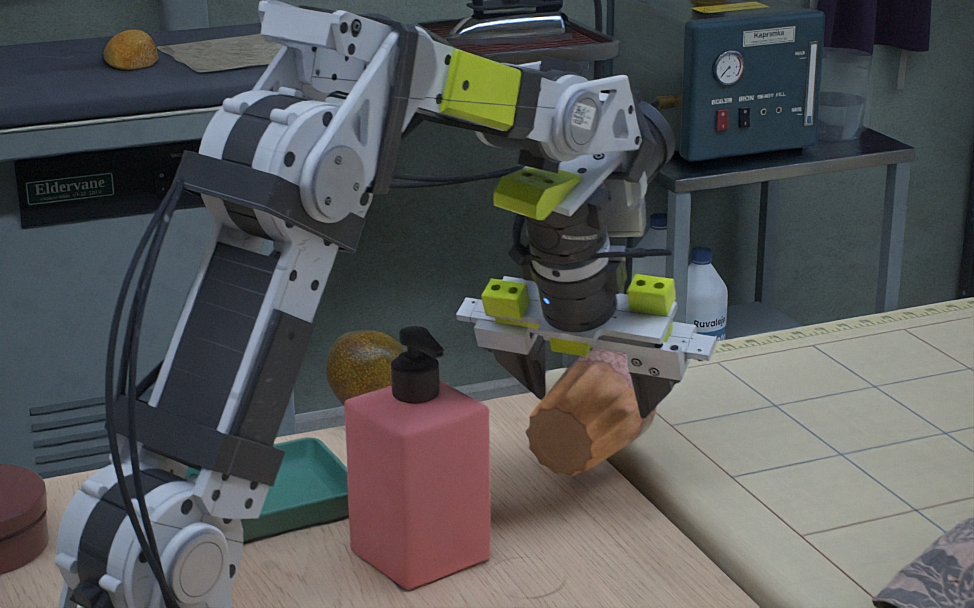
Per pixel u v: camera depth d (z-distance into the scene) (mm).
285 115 916
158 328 2598
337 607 1182
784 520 1253
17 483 1261
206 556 920
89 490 922
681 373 1235
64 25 2828
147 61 2523
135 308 944
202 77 2467
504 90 1046
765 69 2830
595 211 1159
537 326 1273
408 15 3056
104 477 933
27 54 2614
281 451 951
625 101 1155
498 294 1251
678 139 2867
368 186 972
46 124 2343
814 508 1270
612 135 1152
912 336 1583
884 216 3010
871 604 1143
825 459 1346
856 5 3351
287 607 1182
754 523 1249
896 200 2978
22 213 2448
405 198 3181
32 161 2427
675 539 1268
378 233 3184
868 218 3617
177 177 936
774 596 1171
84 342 2560
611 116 1145
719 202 3456
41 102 2338
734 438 1383
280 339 935
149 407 938
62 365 2559
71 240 2497
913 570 1139
